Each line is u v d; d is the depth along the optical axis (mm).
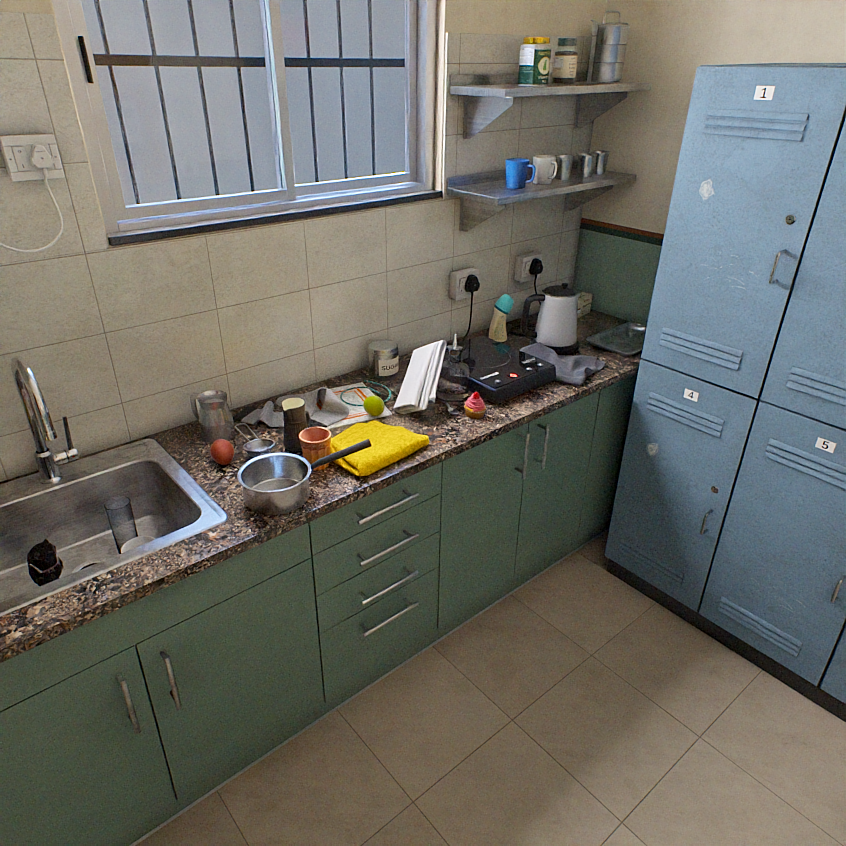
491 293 2575
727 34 2137
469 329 2479
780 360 1865
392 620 2022
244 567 1557
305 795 1877
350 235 2055
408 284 2283
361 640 1959
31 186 1475
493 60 2159
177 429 1908
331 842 1768
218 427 1818
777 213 1756
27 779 1397
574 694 2176
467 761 1968
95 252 1607
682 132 2335
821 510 1909
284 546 1614
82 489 1689
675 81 2302
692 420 2134
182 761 1668
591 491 2549
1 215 1461
